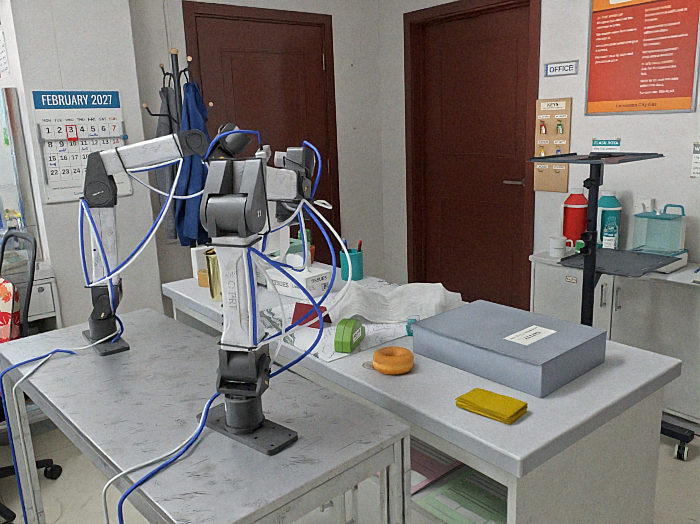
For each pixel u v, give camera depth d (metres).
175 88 2.903
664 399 2.639
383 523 1.069
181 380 1.251
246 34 3.551
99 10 2.719
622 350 1.402
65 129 2.695
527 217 3.445
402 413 1.196
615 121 2.965
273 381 1.229
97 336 1.460
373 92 4.221
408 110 4.047
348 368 1.359
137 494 0.902
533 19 3.203
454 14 3.627
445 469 1.351
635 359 1.348
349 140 4.153
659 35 2.728
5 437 2.731
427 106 4.059
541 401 1.168
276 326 1.651
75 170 2.747
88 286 1.420
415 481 1.310
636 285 2.651
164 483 0.890
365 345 1.486
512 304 3.778
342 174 4.160
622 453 1.270
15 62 2.613
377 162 4.344
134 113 2.885
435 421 1.123
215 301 1.917
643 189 2.913
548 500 1.102
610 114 2.964
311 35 3.832
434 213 4.177
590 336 1.291
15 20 2.521
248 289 0.947
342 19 3.962
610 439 1.224
